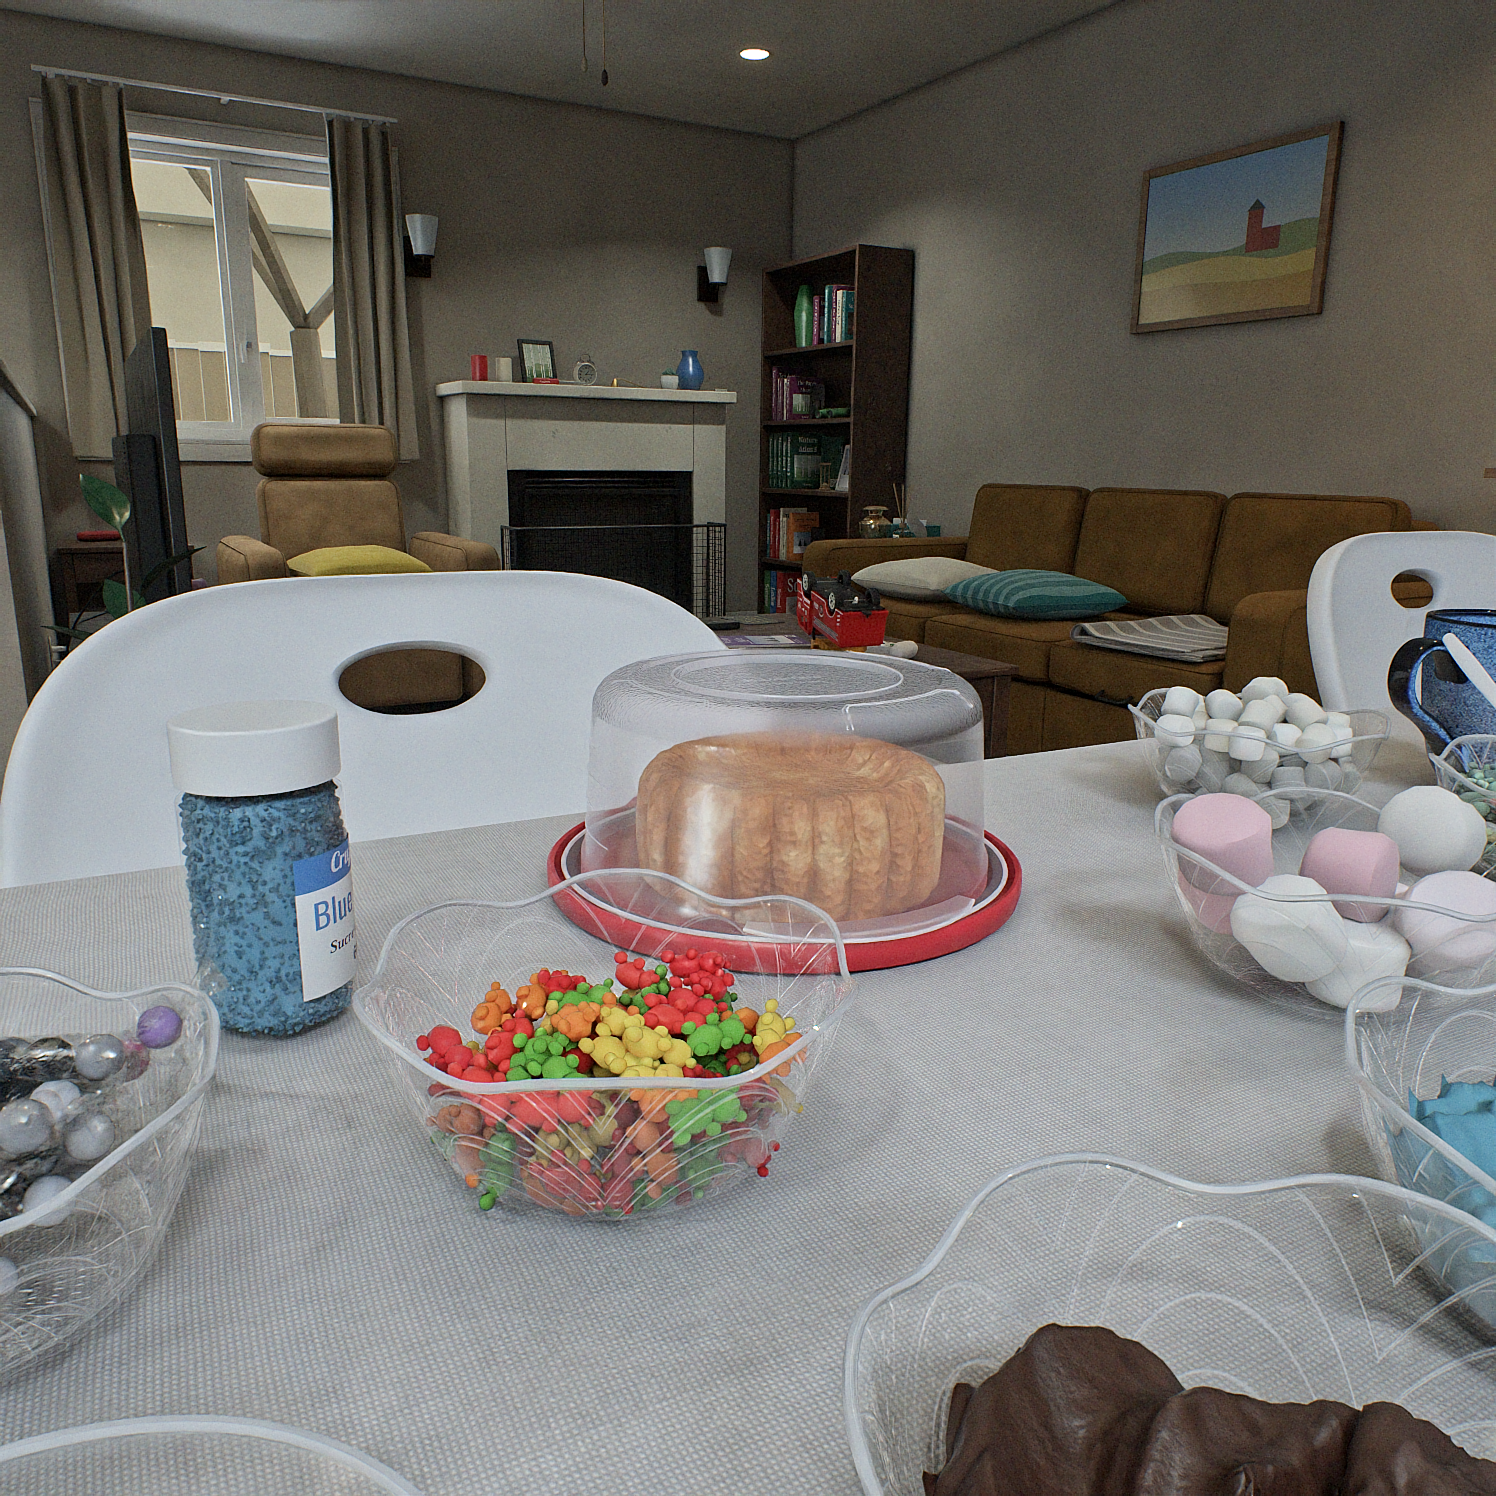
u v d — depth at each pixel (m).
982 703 2.757
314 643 0.726
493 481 5.030
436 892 0.492
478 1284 0.260
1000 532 4.338
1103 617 3.721
